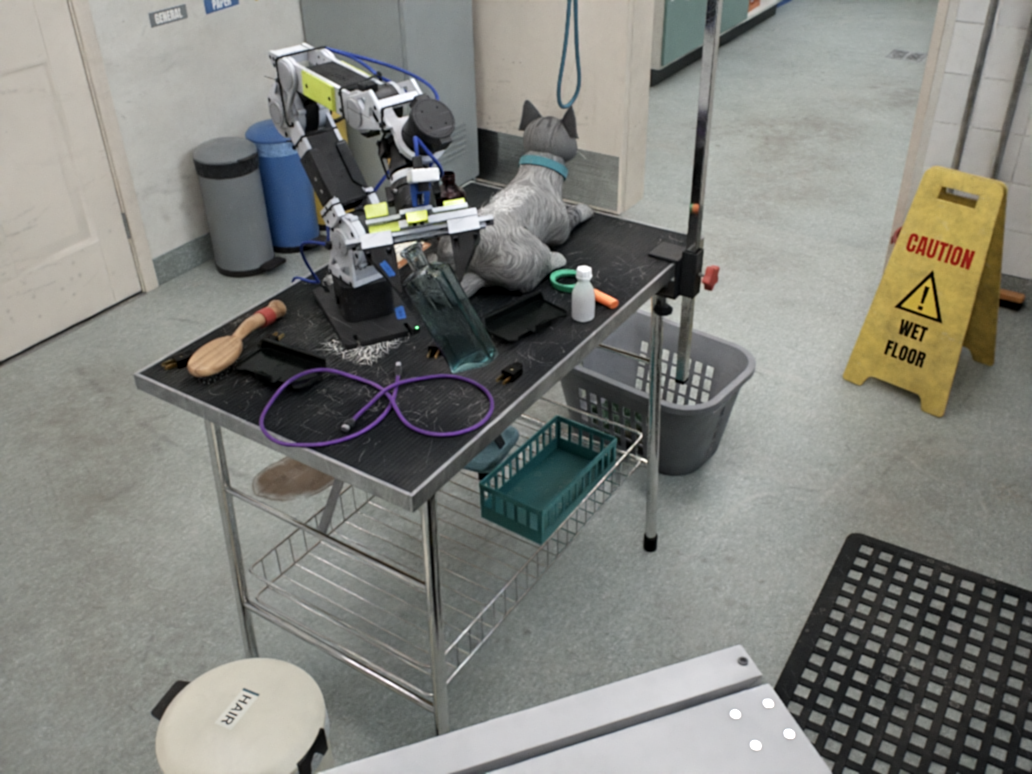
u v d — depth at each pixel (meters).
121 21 3.038
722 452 2.599
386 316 1.643
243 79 3.502
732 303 3.258
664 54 5.047
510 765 0.876
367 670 1.700
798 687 1.966
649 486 2.184
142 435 2.715
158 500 2.485
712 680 0.929
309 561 2.292
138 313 3.285
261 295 3.371
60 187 3.036
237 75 3.474
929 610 2.120
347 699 1.965
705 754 0.863
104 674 2.029
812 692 1.948
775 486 2.480
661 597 2.175
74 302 3.193
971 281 2.583
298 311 1.687
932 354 2.684
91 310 3.256
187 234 3.495
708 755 0.862
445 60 3.637
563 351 1.563
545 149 1.808
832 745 1.854
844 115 4.761
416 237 1.356
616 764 0.857
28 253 3.012
